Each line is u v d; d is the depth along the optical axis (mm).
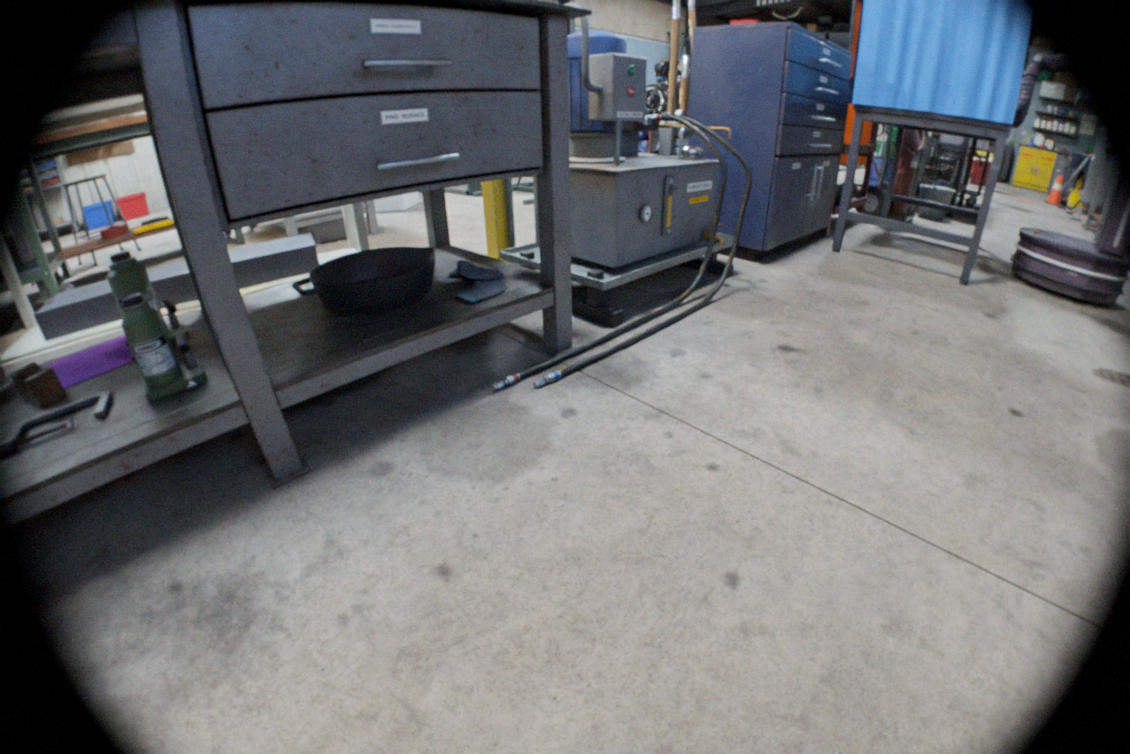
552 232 1166
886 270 2077
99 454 628
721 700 527
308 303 1186
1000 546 687
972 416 1030
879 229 2902
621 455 955
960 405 1074
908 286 1881
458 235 2642
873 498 818
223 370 872
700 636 608
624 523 797
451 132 890
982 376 1200
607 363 1292
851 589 653
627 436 1009
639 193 1457
